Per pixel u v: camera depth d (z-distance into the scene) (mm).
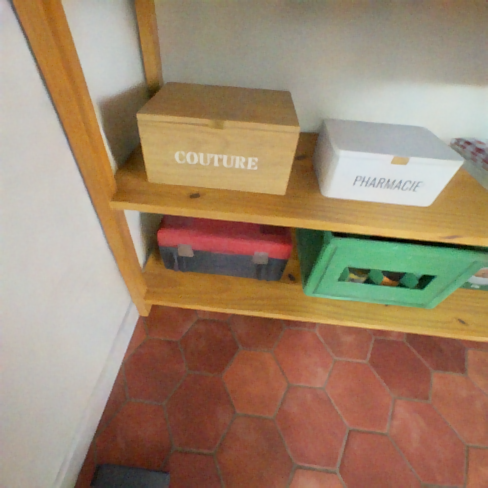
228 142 492
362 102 750
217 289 816
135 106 692
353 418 665
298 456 606
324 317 761
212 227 764
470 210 553
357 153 486
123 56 601
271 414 663
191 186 569
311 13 627
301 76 720
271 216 508
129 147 683
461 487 583
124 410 654
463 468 606
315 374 737
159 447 606
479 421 675
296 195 563
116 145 613
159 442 612
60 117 405
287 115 497
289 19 639
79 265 513
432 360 781
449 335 749
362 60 681
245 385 708
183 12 650
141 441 612
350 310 782
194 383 706
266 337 810
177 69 739
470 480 590
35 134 374
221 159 518
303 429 643
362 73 701
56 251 442
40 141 384
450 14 607
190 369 732
